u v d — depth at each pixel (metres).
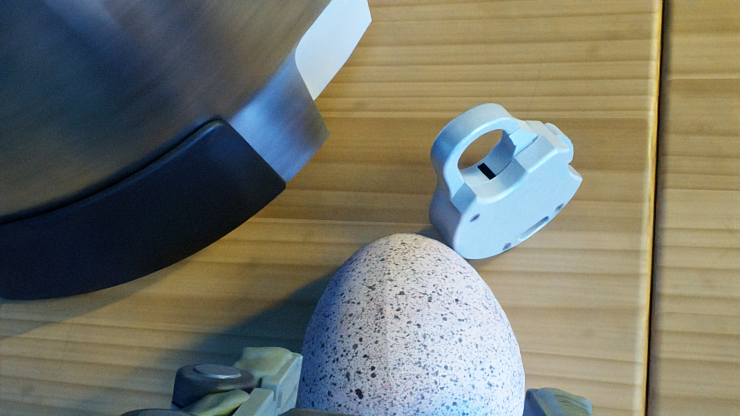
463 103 0.325
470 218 0.266
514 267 0.297
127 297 0.328
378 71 0.340
